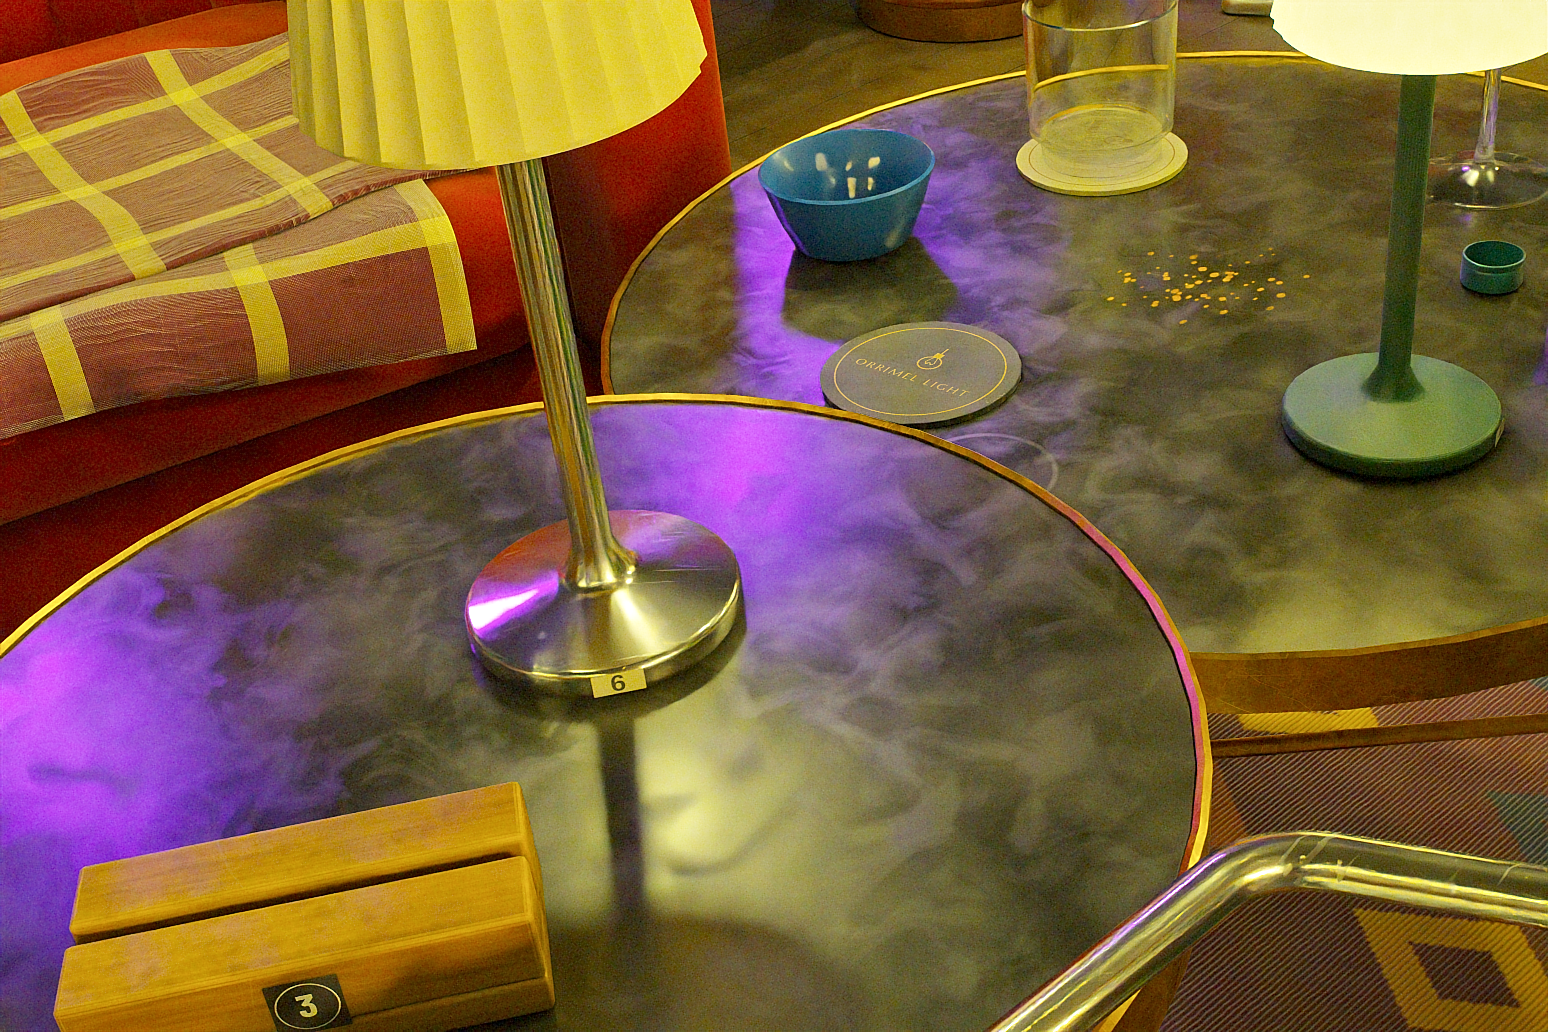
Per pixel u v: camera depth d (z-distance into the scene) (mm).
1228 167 1047
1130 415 849
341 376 1085
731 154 2222
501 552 632
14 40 1443
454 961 464
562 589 600
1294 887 247
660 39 483
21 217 1133
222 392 1054
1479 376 844
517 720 577
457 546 659
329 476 707
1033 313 936
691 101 1116
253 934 466
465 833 488
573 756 560
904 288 972
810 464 677
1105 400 862
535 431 718
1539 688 1307
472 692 591
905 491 657
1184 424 838
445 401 1154
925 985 474
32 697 614
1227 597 734
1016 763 537
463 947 462
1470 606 713
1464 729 946
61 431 1021
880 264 997
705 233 1051
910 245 1011
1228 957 1142
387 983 465
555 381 561
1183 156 1057
